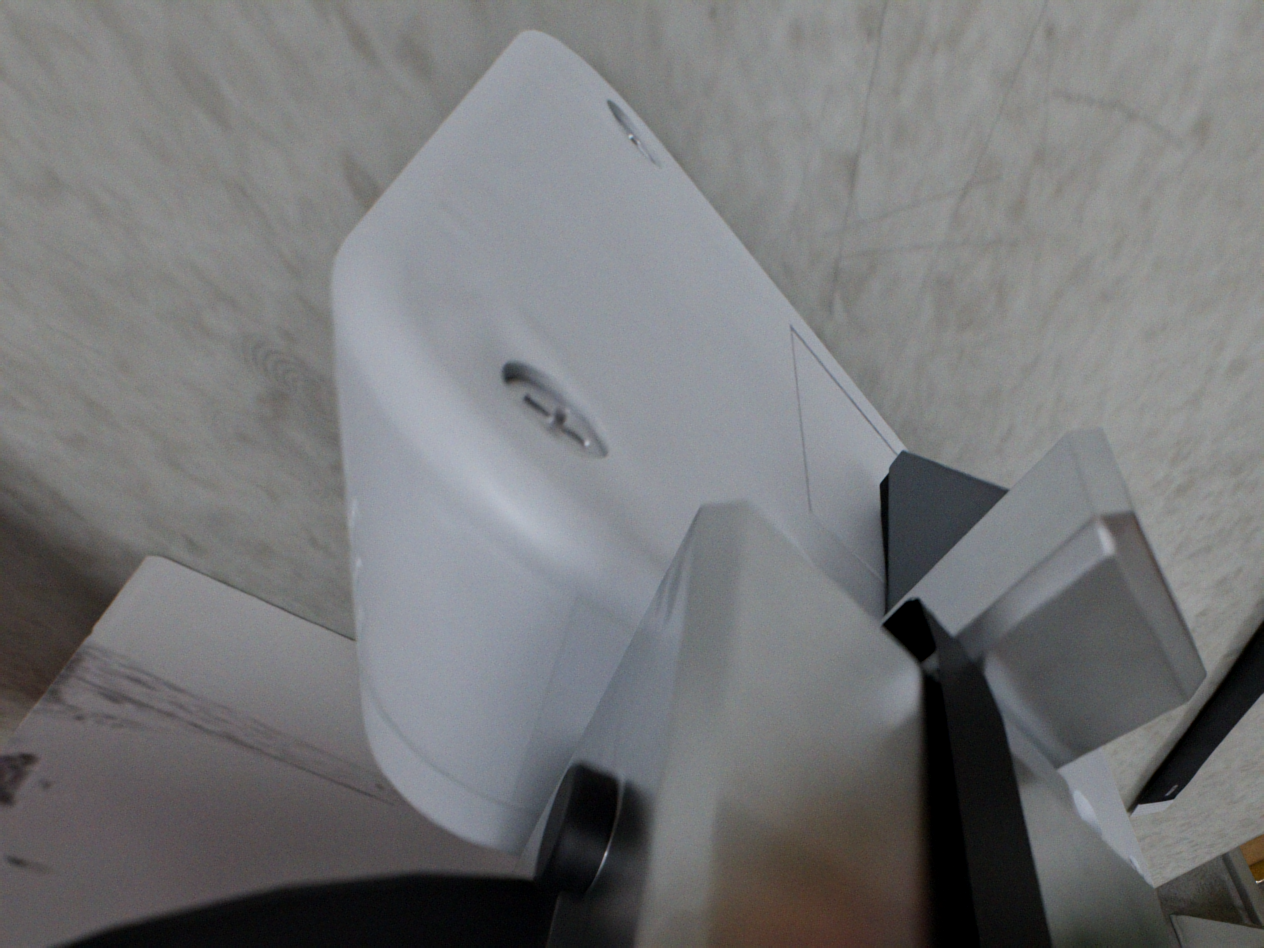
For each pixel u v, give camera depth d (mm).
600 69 53
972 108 56
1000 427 81
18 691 117
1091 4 51
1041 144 58
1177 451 85
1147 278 68
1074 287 68
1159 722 144
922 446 83
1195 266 67
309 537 91
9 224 59
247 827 87
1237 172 60
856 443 64
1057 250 65
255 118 54
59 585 96
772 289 63
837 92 54
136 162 56
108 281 64
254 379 72
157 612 89
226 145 56
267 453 80
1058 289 68
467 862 109
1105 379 77
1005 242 64
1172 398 79
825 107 55
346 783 99
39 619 102
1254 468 88
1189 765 152
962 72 54
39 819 73
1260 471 89
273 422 76
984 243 64
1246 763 162
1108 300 69
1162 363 75
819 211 61
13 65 51
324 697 102
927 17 51
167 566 92
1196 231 64
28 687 116
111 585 97
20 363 70
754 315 56
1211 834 202
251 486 84
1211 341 73
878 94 55
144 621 87
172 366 71
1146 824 193
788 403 53
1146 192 61
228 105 53
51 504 84
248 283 64
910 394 77
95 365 70
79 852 74
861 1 50
